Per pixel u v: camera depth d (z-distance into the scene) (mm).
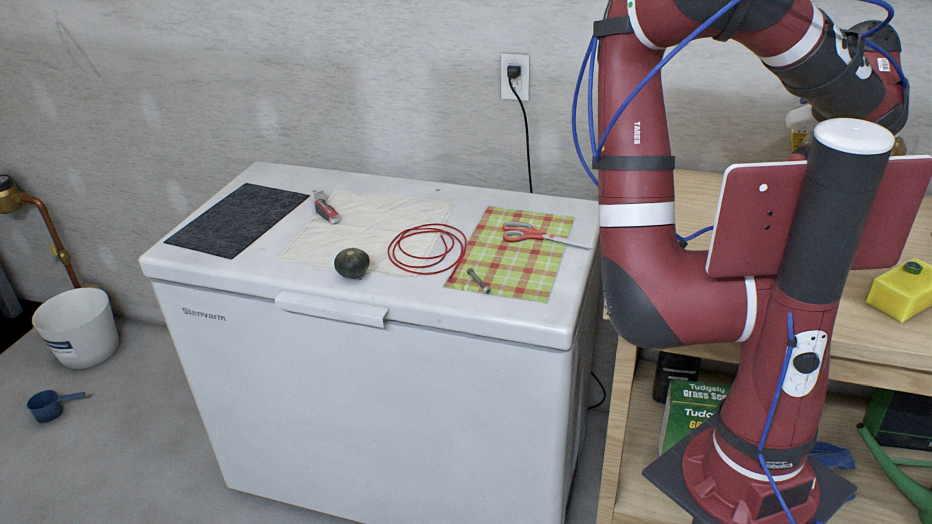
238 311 1518
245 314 1517
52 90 2136
